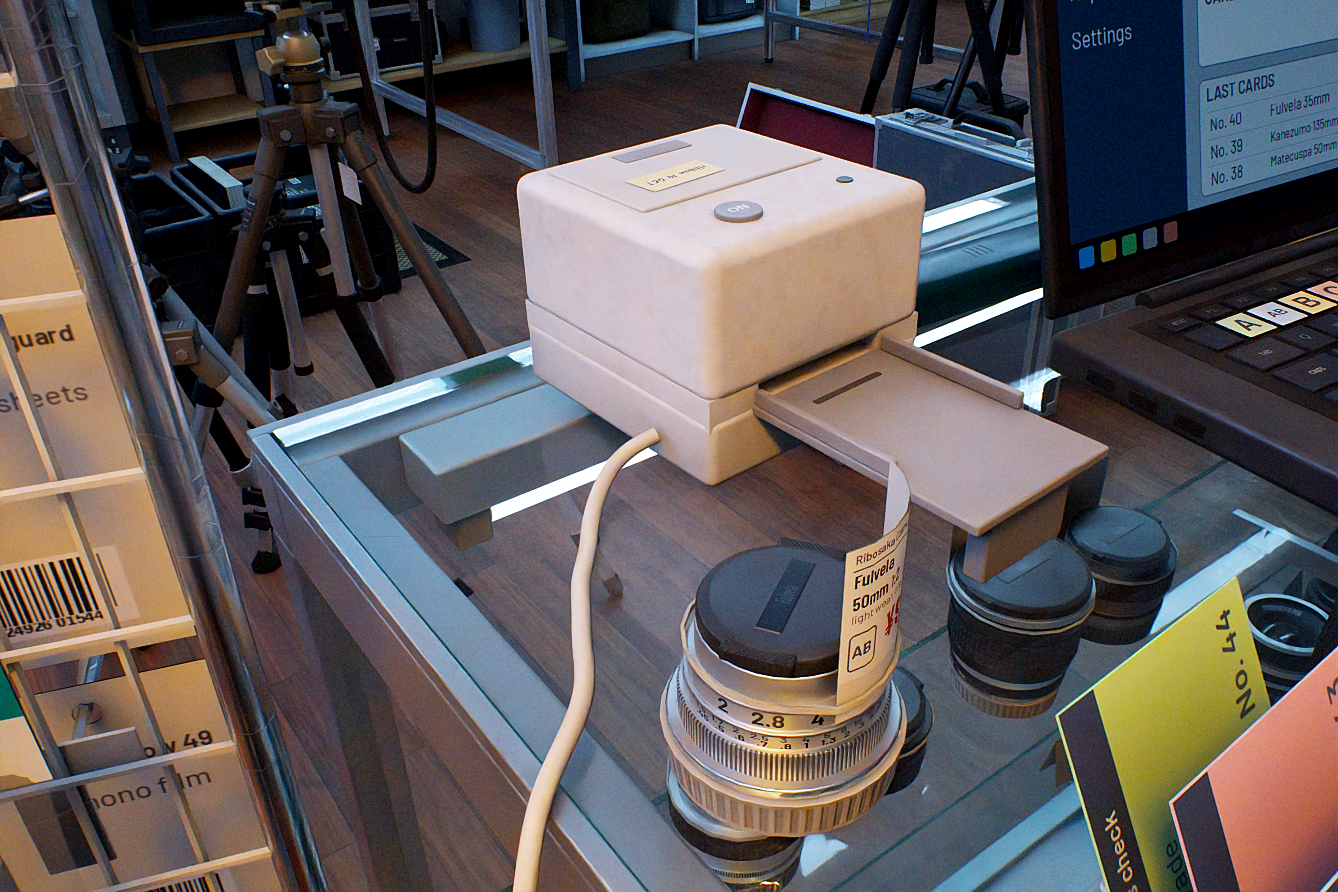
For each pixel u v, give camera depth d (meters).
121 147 3.617
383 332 1.995
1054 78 0.406
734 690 0.245
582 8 4.817
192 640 1.704
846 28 4.454
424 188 1.509
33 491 0.251
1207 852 0.165
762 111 2.684
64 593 0.321
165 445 0.251
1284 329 0.429
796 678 0.238
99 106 3.691
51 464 0.252
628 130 4.056
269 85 3.937
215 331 1.560
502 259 3.010
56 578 0.318
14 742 0.242
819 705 0.242
